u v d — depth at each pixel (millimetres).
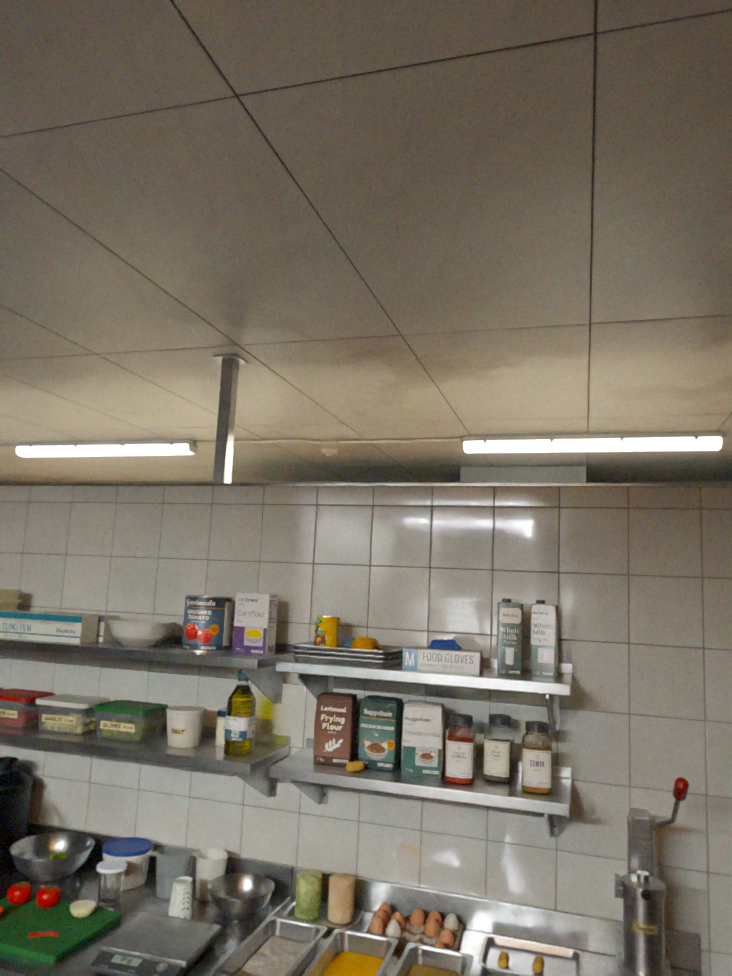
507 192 1530
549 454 4268
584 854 2089
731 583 2080
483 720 2223
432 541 2353
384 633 2354
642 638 2127
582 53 1132
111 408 3632
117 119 1348
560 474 4593
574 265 1849
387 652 2085
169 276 2031
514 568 2264
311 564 2463
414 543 2369
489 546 2297
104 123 1361
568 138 1342
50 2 1080
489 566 2287
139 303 2238
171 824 2471
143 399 3421
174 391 3251
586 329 2279
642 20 1063
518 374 2771
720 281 1902
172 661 2229
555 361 2599
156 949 1840
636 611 2142
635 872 1777
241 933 2040
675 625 2106
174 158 1463
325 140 1382
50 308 2316
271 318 2314
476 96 1241
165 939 1894
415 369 2768
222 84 1240
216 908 2128
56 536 2784
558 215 1612
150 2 1072
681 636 2097
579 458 4347
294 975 1774
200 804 2451
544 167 1435
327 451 4355
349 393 3148
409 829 2241
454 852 2191
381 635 2356
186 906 2085
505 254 1807
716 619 2077
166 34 1133
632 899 1684
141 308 2278
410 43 1130
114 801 2546
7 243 1874
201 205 1641
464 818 2197
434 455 4465
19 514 2851
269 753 2253
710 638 2074
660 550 2148
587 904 2065
